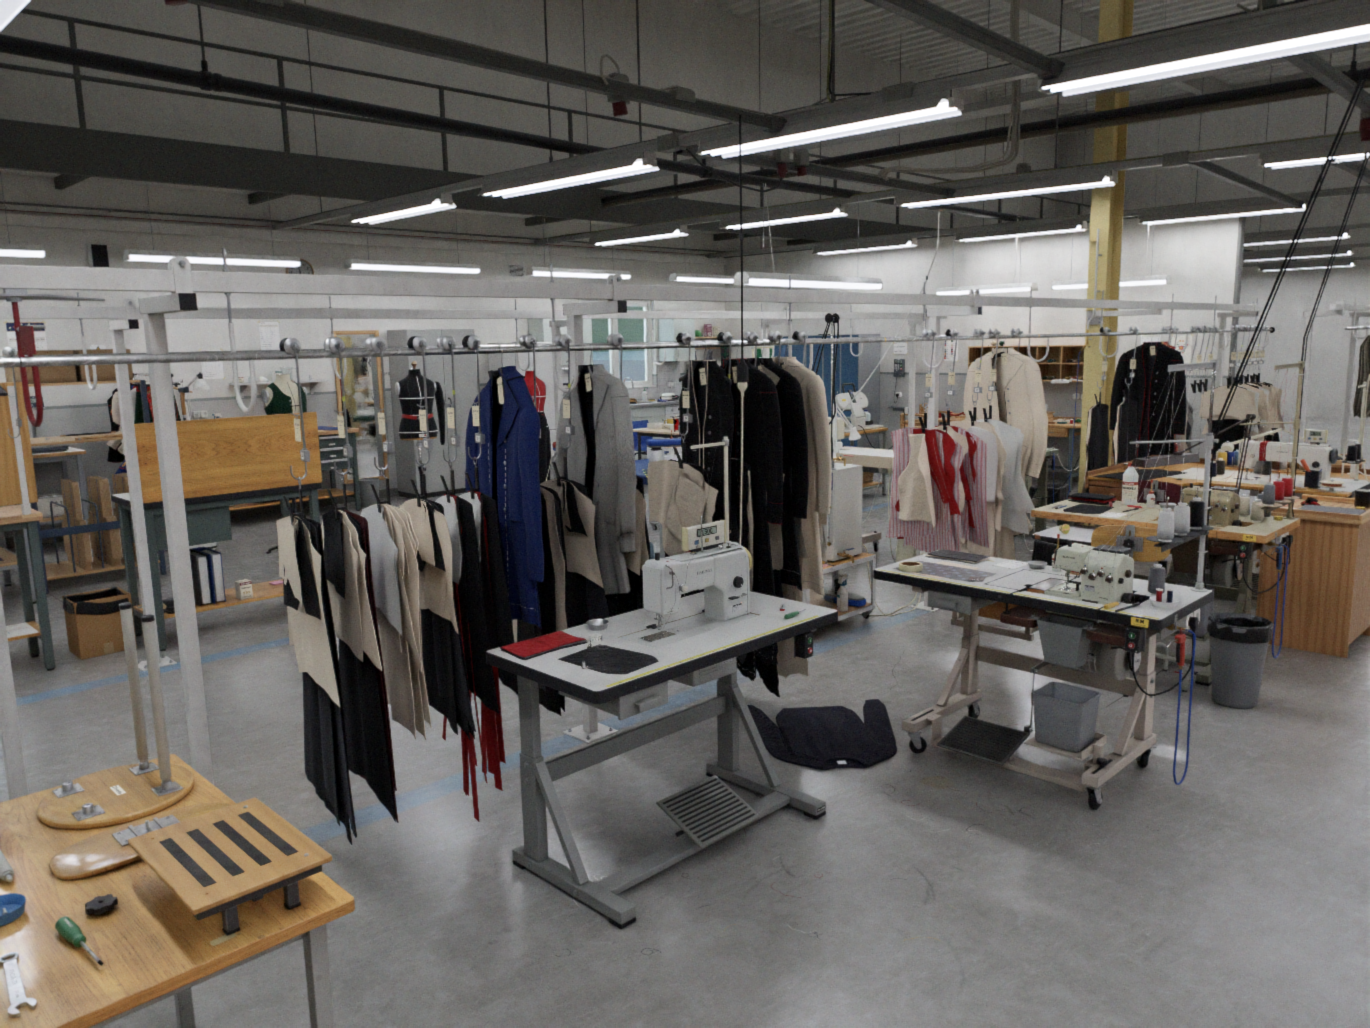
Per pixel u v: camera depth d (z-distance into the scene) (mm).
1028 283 11590
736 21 15107
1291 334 19943
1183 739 4377
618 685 2921
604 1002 2714
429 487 11701
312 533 3054
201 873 1824
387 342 11633
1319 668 5251
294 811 3869
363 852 3545
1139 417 7883
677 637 3376
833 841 3555
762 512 4392
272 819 2030
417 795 3985
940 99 4911
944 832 3603
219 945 1753
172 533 3199
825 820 3710
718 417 4235
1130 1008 2647
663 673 3047
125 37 9433
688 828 3416
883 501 10819
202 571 6186
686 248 14858
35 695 5238
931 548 5678
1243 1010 2631
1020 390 6031
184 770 2442
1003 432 5983
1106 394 8846
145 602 5628
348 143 11061
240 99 9294
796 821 3707
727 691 3973
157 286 2857
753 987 2764
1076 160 22487
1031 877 3294
